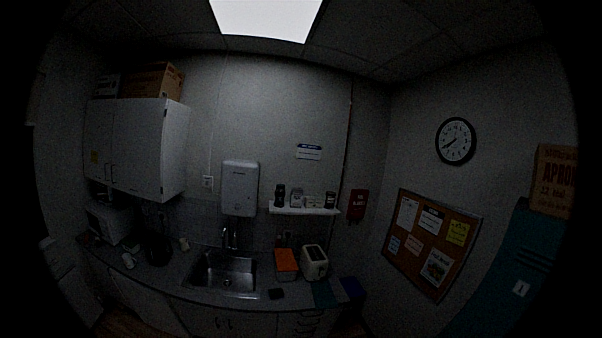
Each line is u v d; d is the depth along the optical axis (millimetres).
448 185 740
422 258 772
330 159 1298
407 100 1169
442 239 675
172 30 679
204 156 1101
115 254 511
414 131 1088
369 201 1409
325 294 810
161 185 747
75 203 388
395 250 1046
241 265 1083
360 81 1306
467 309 156
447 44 540
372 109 1347
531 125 209
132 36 571
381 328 790
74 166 423
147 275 545
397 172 1241
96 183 632
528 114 221
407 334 530
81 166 509
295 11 605
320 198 1190
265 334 696
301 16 640
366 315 1050
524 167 254
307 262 964
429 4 358
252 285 964
